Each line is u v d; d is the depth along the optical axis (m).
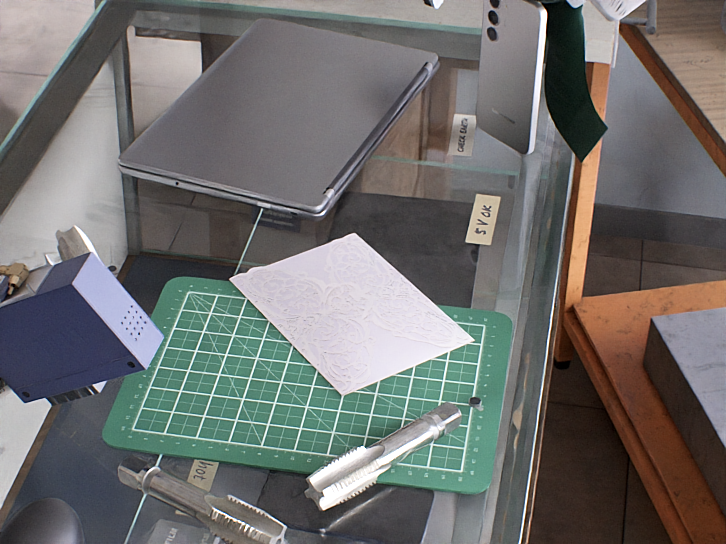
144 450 1.161
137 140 1.487
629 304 2.626
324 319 1.292
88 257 1.099
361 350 1.261
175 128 1.504
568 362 2.709
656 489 2.288
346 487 1.120
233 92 1.562
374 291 1.320
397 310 1.304
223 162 1.456
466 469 1.152
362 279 1.338
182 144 1.480
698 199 2.974
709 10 2.192
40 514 1.054
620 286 2.917
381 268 1.351
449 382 1.232
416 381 1.232
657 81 2.095
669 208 2.999
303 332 1.274
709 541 2.180
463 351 1.263
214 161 1.457
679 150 2.917
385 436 1.150
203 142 1.484
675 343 2.384
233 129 1.504
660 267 2.970
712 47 2.100
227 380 1.228
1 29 3.705
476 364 1.251
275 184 1.427
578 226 2.524
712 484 2.254
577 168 2.470
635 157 2.944
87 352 1.127
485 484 1.140
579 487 2.481
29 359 1.154
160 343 1.140
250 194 1.418
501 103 1.503
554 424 2.602
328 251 1.370
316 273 1.343
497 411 1.205
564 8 1.433
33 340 1.137
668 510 2.252
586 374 2.709
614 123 2.908
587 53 1.723
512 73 1.473
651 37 2.117
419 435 1.152
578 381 2.693
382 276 1.339
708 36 2.126
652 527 2.411
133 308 1.125
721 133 1.915
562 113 1.497
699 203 2.979
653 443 2.347
